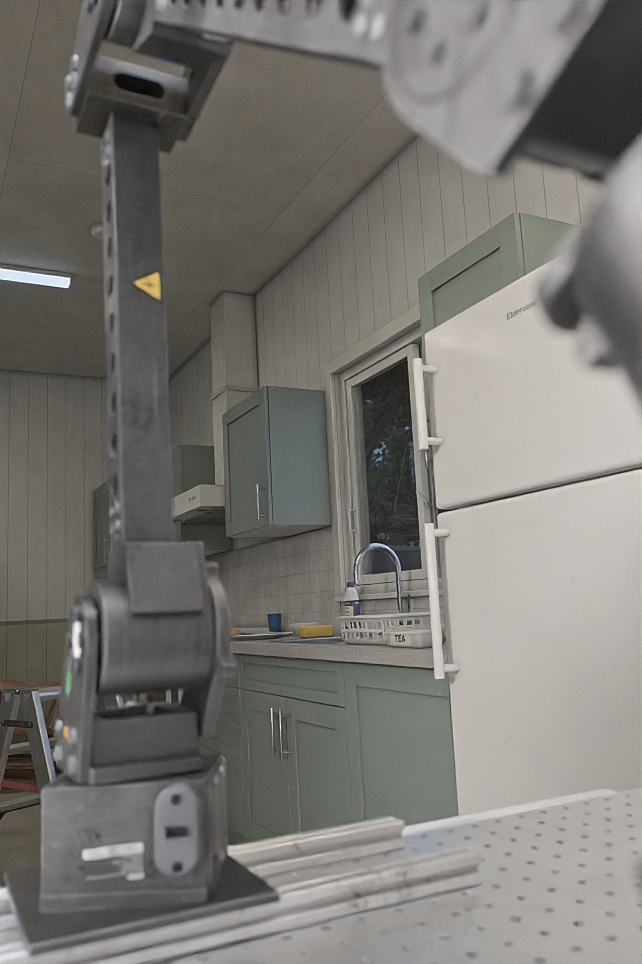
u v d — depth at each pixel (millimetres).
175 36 457
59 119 3007
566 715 1471
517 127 151
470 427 1749
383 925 473
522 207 2649
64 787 461
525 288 1601
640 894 501
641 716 1320
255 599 4621
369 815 2320
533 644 1554
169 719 484
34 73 2748
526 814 700
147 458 495
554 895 507
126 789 461
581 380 1459
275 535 4178
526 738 1565
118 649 445
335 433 3810
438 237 3079
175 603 464
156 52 484
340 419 3835
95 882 452
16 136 3099
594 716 1410
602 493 1407
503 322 1659
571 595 1467
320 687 2619
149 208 533
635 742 1329
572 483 1560
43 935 415
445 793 1993
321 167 3422
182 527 4871
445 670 1744
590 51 141
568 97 148
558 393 1510
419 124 180
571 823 666
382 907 501
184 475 4928
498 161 156
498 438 1664
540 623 1538
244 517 3948
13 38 2579
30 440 5936
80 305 4792
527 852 595
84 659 449
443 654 1935
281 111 3024
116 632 446
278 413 3758
